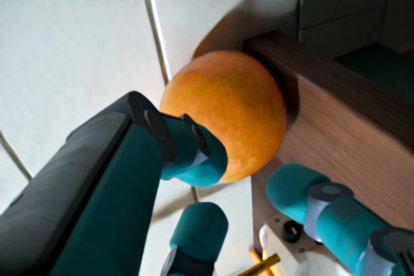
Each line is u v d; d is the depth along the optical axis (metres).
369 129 0.175
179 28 0.241
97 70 0.228
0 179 0.236
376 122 0.173
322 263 0.259
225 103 0.195
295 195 0.110
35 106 0.219
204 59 0.218
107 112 0.060
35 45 0.195
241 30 0.269
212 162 0.105
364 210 0.091
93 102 0.241
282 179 0.117
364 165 0.191
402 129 0.165
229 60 0.211
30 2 0.179
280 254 0.314
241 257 0.523
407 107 0.179
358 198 0.209
